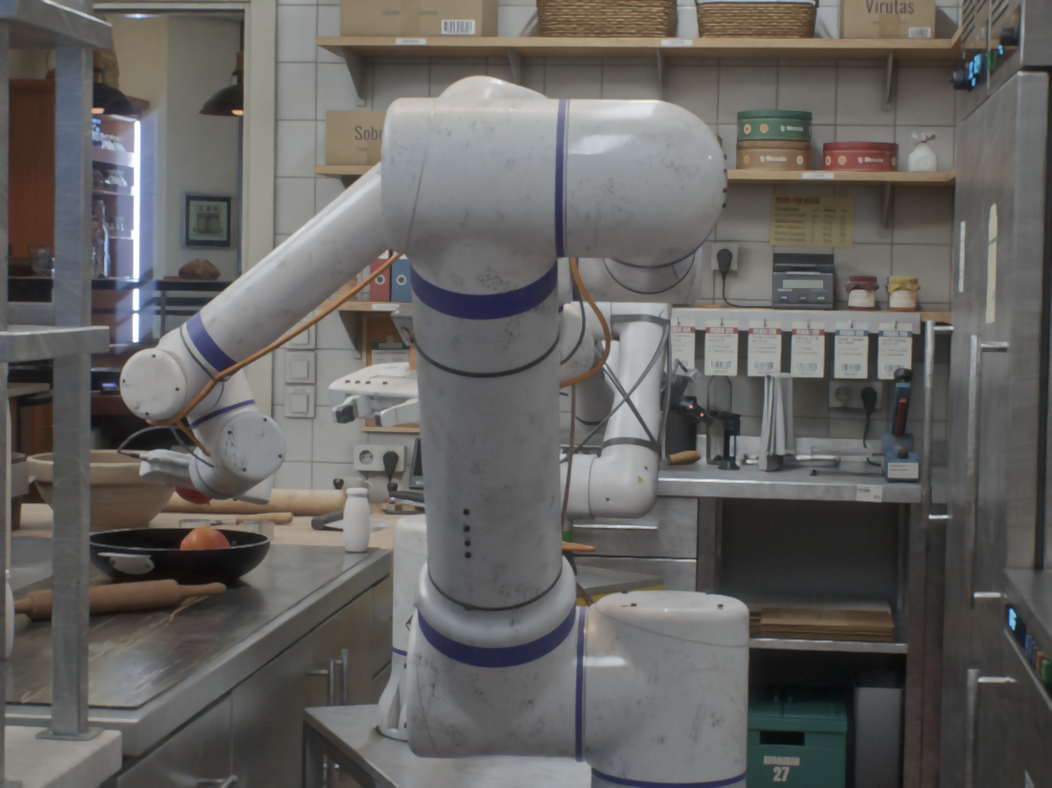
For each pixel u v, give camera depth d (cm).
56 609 222.1
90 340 217.2
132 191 1184.3
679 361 534.1
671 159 183.6
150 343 970.6
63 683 222.4
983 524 407.8
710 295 576.6
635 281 227.0
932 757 517.0
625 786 221.9
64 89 219.4
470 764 279.0
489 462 202.1
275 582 333.2
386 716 294.4
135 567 323.4
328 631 342.8
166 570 323.2
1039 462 368.4
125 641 278.6
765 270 574.7
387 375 244.4
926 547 513.8
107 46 220.5
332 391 242.8
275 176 588.7
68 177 219.8
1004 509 369.1
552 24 552.9
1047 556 367.8
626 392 457.2
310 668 330.4
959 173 487.4
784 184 573.0
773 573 575.7
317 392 590.1
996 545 381.6
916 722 516.0
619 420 464.9
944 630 500.5
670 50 555.7
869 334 572.3
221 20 1240.6
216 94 956.5
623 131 184.4
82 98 219.2
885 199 558.3
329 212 300.4
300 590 325.3
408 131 185.4
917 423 571.9
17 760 212.2
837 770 522.3
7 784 200.0
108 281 966.7
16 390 891.0
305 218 588.2
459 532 208.3
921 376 571.3
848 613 536.0
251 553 329.2
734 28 549.1
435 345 195.9
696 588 553.2
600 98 577.5
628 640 221.1
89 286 222.3
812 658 575.6
